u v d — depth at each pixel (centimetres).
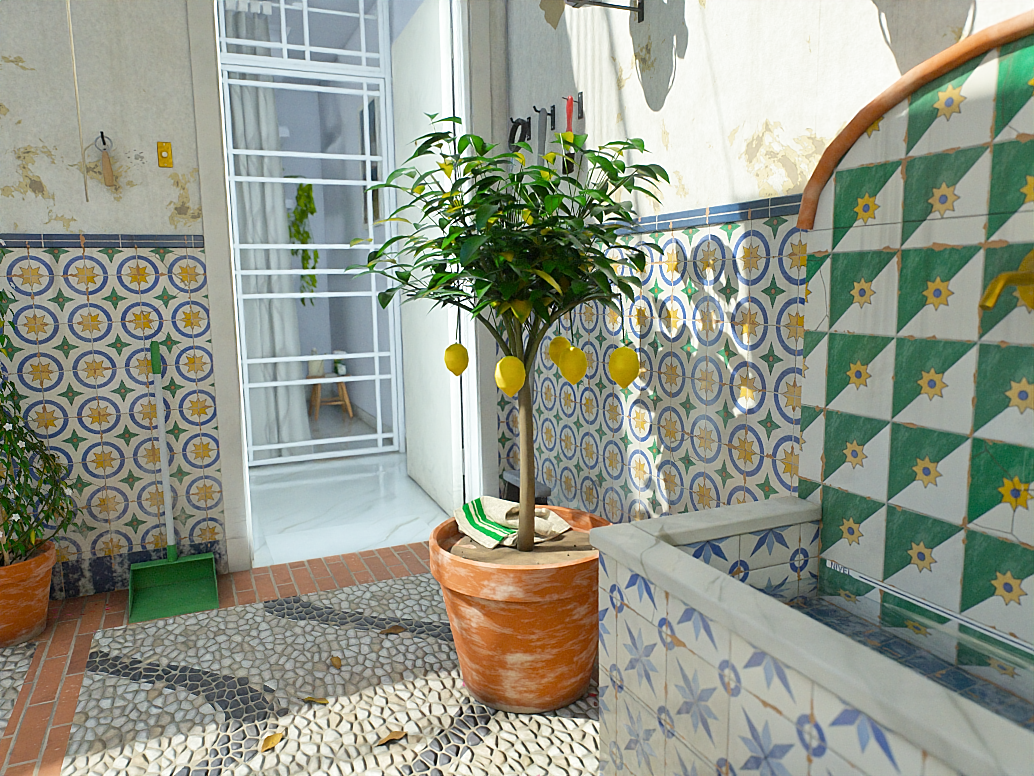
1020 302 104.6
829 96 140.9
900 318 122.2
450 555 161.4
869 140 125.1
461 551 175.2
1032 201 102.2
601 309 220.5
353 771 147.5
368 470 386.6
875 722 78.0
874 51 131.4
